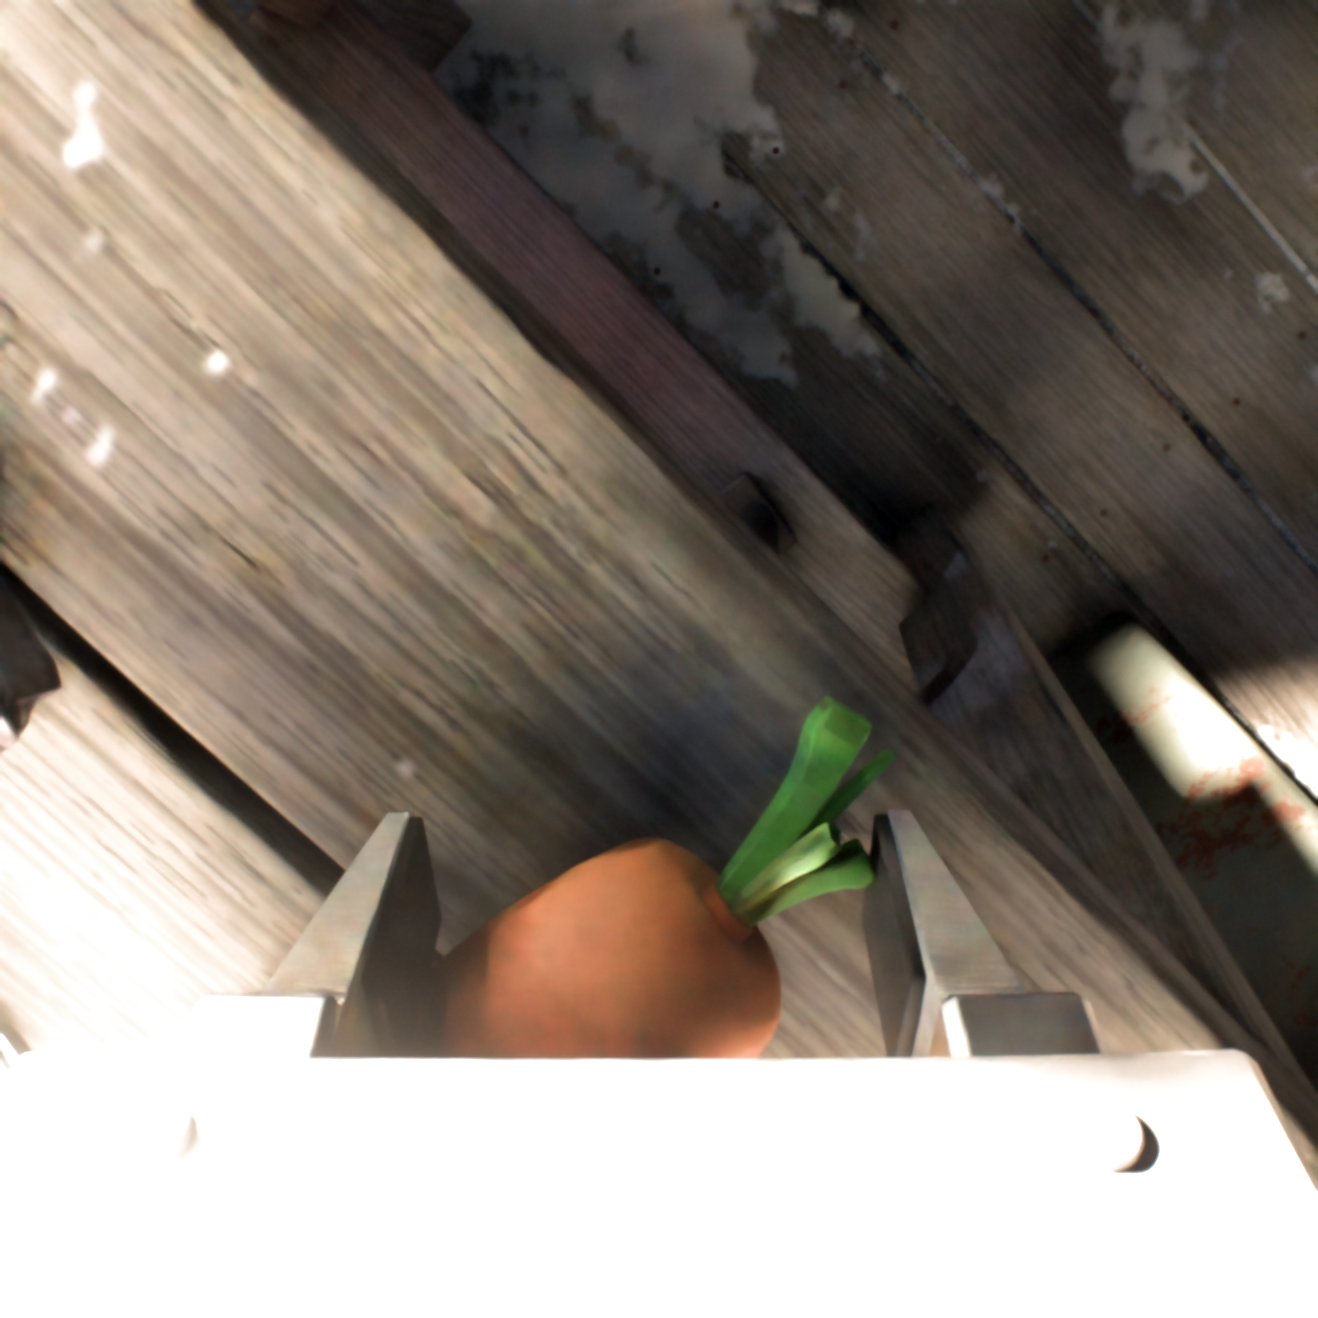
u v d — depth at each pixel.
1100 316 0.858
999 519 0.915
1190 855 0.580
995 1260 0.080
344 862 0.177
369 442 0.153
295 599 0.162
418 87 0.658
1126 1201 0.083
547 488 0.152
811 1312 0.077
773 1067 0.094
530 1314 0.077
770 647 0.156
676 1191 0.085
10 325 0.154
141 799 0.177
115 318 0.152
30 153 0.146
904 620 0.726
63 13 0.139
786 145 0.842
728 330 0.890
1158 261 0.836
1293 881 0.507
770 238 0.864
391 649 0.163
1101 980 0.167
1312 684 0.928
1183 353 0.856
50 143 0.145
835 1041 0.176
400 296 0.146
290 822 0.185
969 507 0.914
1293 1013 0.451
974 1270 0.079
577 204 0.872
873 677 0.160
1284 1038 0.446
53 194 0.147
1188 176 0.813
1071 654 0.870
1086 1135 0.086
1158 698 0.722
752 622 0.155
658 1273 0.079
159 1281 0.079
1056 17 0.790
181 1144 0.087
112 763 0.175
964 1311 0.077
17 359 0.155
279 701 0.168
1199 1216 0.082
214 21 0.140
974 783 0.162
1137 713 0.729
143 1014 0.192
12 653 0.153
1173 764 0.654
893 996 0.137
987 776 0.172
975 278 0.857
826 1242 0.081
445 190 0.676
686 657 0.158
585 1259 0.080
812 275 0.869
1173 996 0.167
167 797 0.176
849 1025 0.175
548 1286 0.079
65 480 0.160
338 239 0.145
